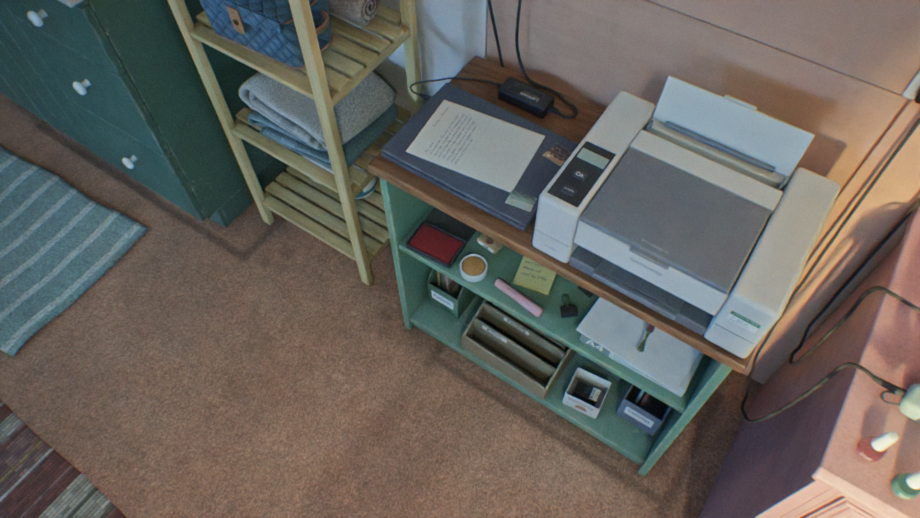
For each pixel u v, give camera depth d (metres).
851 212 1.140
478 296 1.815
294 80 1.349
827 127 1.101
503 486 1.597
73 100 1.807
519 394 1.724
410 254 1.487
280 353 1.798
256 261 1.962
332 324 1.844
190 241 2.005
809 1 0.974
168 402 1.726
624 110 1.128
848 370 1.032
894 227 1.122
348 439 1.665
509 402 1.713
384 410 1.706
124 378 1.764
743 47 1.086
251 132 1.682
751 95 1.141
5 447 1.662
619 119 1.117
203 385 1.750
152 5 1.448
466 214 1.195
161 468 1.632
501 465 1.624
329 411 1.706
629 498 1.578
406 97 1.733
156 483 1.613
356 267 1.946
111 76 1.496
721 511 1.355
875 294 1.120
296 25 1.176
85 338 1.831
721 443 1.646
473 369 1.764
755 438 1.420
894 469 0.847
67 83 1.723
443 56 1.533
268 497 1.591
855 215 1.192
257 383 1.751
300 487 1.602
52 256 1.974
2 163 2.174
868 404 0.894
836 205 1.200
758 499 1.130
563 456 1.634
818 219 0.998
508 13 1.327
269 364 1.780
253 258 1.968
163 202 2.089
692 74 1.180
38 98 1.997
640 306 1.087
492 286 1.424
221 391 1.740
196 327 1.845
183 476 1.621
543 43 1.330
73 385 1.755
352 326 1.840
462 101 1.320
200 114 1.716
